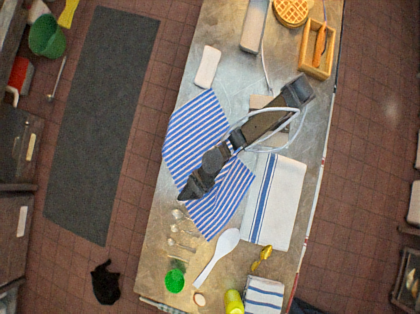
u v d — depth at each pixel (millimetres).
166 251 1284
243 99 1333
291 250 1288
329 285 2151
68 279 2145
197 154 1313
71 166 2202
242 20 1359
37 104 2241
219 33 1354
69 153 2210
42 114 2235
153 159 2214
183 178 1306
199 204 1285
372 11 2314
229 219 1294
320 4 1370
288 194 1299
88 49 2266
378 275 2153
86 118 2227
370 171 2214
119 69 2256
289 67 1344
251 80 1339
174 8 2297
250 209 1292
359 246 2172
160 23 2287
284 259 1285
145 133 2227
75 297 2135
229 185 1304
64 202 2184
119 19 2284
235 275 1280
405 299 1945
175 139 1317
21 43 2281
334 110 2246
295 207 1296
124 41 2272
